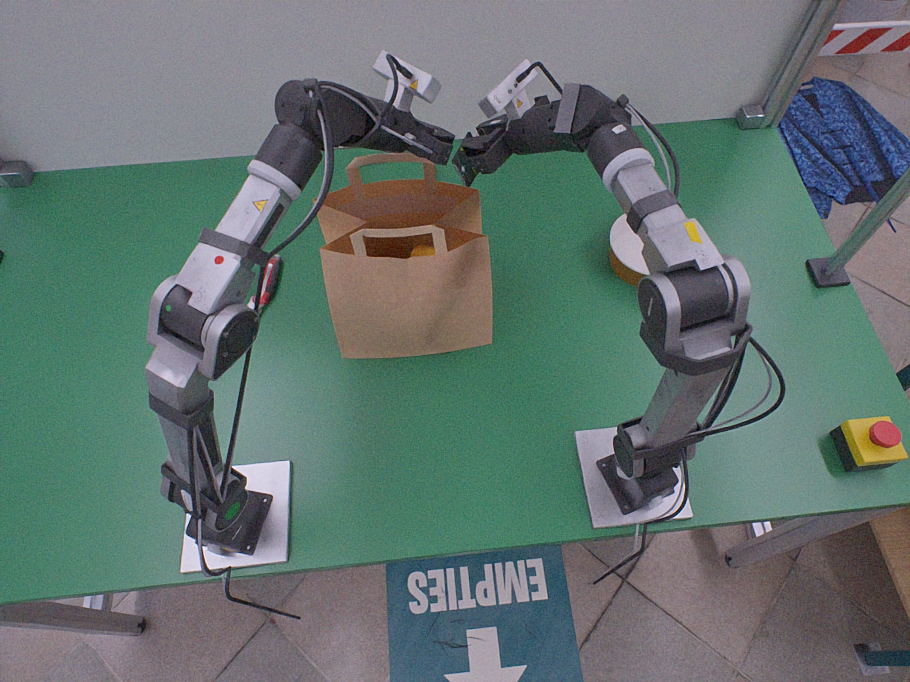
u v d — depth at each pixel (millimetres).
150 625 1569
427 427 985
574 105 699
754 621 1569
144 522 915
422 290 894
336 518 917
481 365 1039
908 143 2372
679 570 1629
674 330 598
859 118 2439
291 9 1010
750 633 1556
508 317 1084
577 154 1273
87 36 1014
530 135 769
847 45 2258
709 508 922
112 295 1109
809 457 960
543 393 1013
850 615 1576
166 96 1130
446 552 893
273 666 1524
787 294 1106
